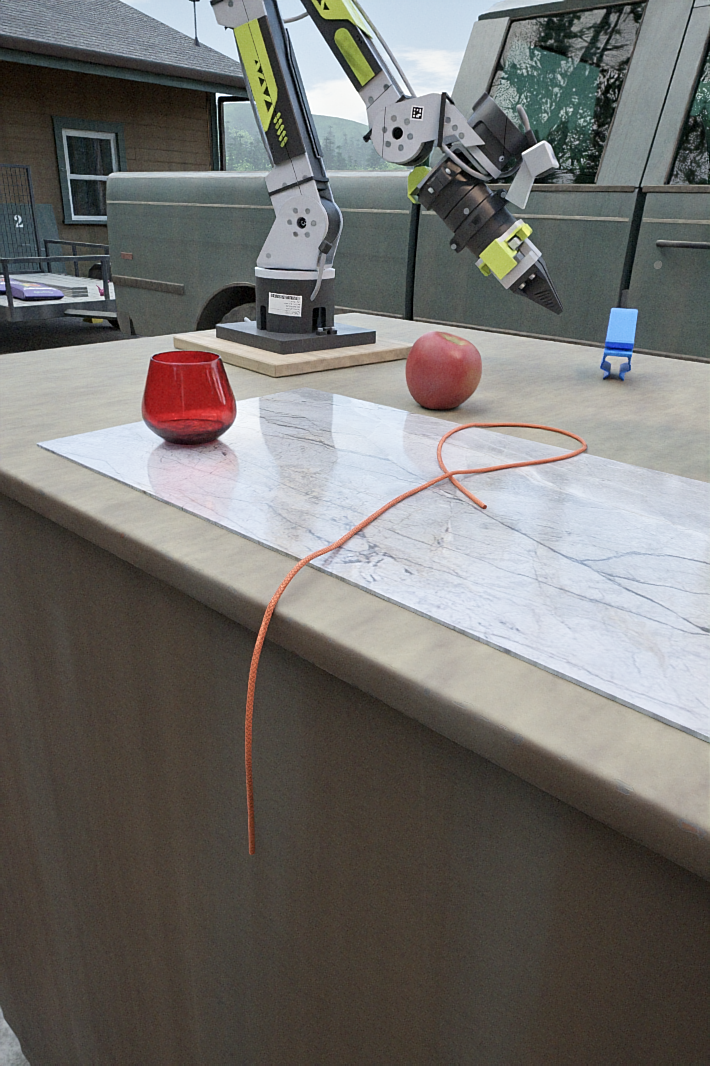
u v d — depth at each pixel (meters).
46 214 9.162
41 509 0.476
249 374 0.800
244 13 0.772
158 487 0.472
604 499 0.473
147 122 9.830
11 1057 1.143
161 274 3.816
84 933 0.734
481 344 1.016
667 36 2.180
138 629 0.477
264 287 0.862
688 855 0.231
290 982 0.474
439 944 0.360
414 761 0.335
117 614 0.491
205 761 0.466
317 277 0.855
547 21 2.538
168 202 3.640
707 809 0.232
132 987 0.683
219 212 3.416
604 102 10.917
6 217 8.825
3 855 0.856
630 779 0.243
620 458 0.561
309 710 0.377
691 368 0.897
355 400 0.696
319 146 0.853
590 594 0.355
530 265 0.778
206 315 3.720
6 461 0.518
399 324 1.168
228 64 10.044
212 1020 0.577
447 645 0.315
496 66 2.532
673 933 0.267
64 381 0.747
